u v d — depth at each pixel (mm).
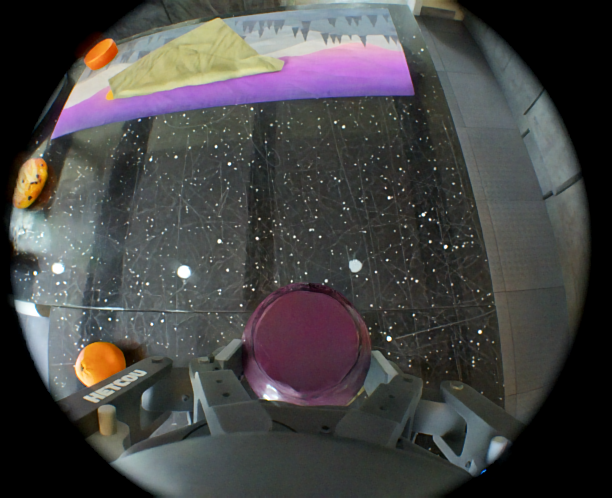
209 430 60
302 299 145
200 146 379
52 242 354
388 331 287
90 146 402
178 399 94
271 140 371
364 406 69
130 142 394
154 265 330
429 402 91
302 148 364
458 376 266
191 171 367
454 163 340
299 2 1897
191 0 1177
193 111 401
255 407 60
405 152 350
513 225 1239
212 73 408
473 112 1455
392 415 64
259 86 404
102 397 64
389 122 366
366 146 357
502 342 1087
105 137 404
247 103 396
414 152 349
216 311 308
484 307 285
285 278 312
